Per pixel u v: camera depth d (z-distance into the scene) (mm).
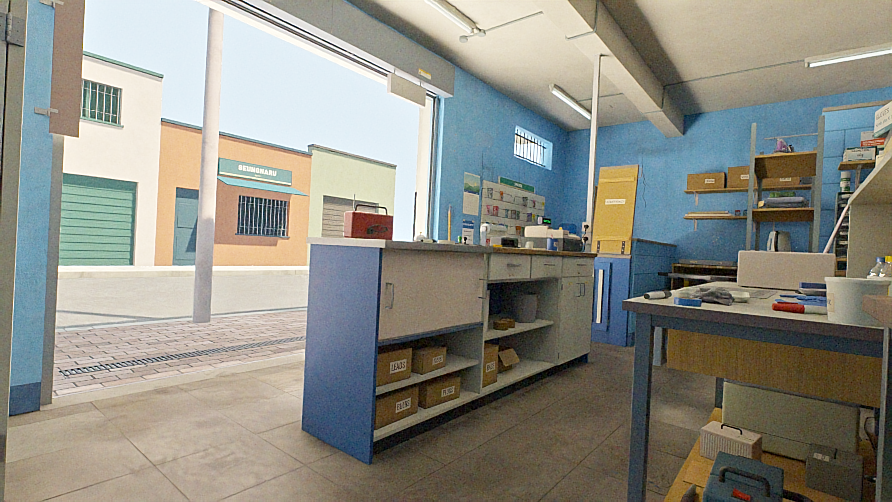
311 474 1668
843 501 1290
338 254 1922
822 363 884
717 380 2068
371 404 1758
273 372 2934
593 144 3585
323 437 1951
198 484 1563
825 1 3178
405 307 1892
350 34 3364
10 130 1232
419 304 1963
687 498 1215
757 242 3851
